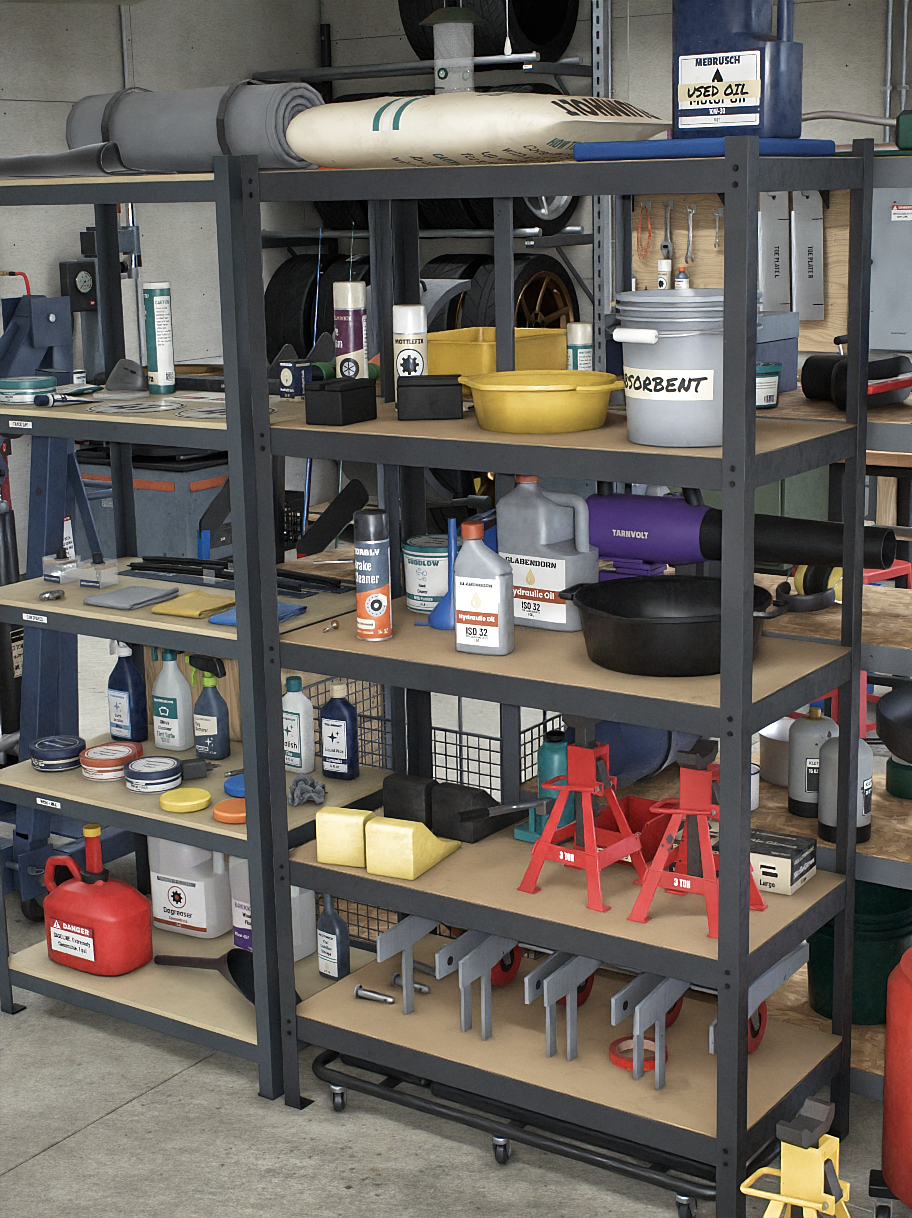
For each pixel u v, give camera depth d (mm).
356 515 3409
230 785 3846
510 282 3625
